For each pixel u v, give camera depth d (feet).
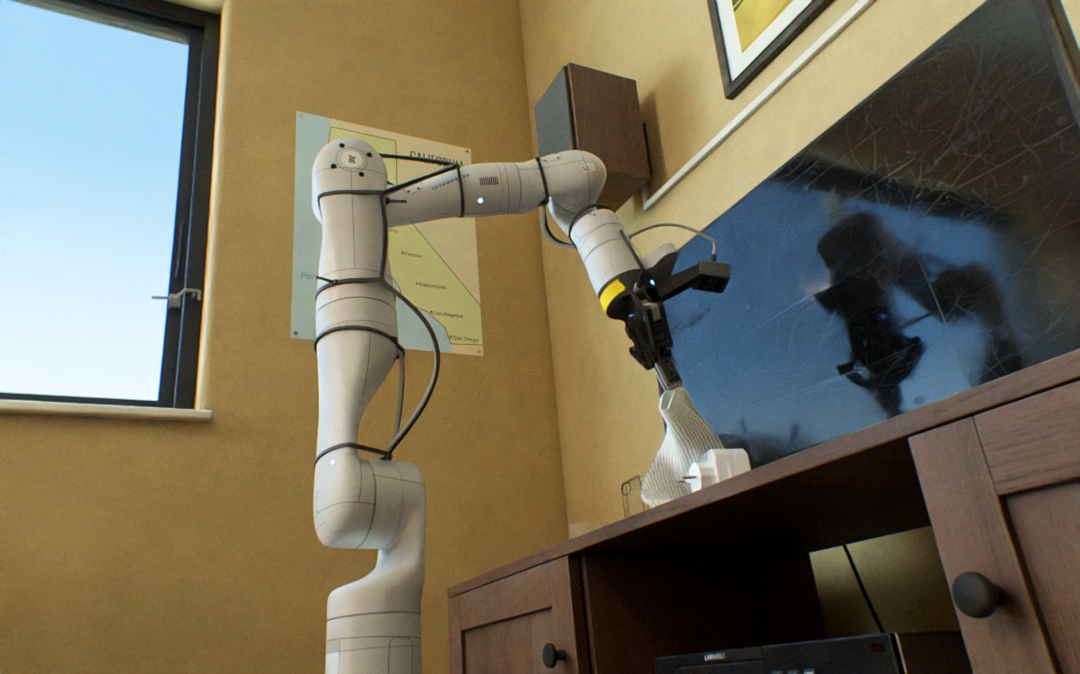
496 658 4.328
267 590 5.891
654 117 6.505
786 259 3.820
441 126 8.132
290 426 6.386
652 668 3.658
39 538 5.446
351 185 3.352
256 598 5.842
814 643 2.598
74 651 5.304
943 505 2.074
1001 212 2.913
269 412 6.359
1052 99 2.803
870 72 4.596
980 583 1.882
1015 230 2.861
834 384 3.491
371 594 2.675
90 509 5.623
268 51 7.594
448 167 3.627
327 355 3.047
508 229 8.012
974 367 2.940
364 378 2.988
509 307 7.672
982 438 2.001
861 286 3.417
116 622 5.449
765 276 3.934
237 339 6.467
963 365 2.978
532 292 7.851
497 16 9.030
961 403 2.057
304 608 5.949
